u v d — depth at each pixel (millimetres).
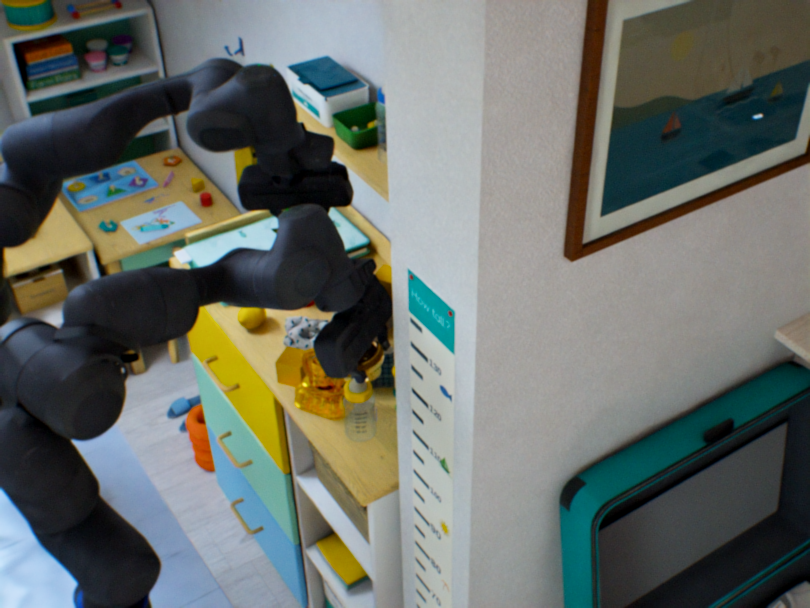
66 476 1431
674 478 2008
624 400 1837
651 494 1984
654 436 1907
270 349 2301
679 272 1719
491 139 1299
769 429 2140
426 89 1356
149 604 1720
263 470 2534
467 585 1868
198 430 3066
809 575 2291
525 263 1470
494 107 1273
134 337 1414
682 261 1706
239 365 2367
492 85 1251
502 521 1814
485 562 1856
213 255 2487
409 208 1519
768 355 2075
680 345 1849
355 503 2173
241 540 2995
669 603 2110
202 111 1679
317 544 2515
